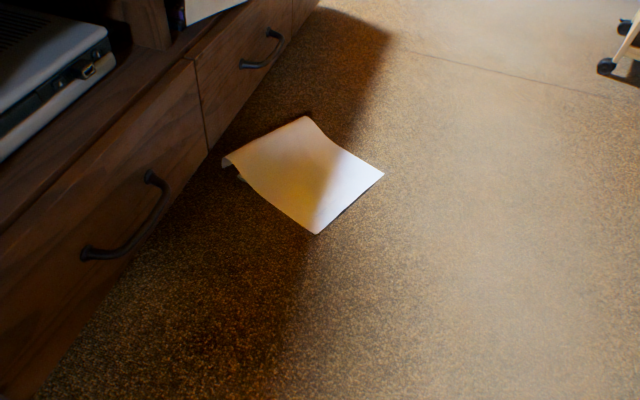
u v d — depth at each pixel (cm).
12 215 38.1
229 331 61.8
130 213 53.1
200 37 61.8
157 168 56.4
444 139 95.2
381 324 64.7
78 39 46.7
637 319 69.3
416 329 64.7
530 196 85.8
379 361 60.9
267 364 59.2
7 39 45.5
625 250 78.7
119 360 57.7
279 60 110.2
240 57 72.7
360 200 80.9
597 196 87.6
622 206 86.4
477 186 86.3
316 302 66.1
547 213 83.1
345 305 66.2
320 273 69.6
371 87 105.9
